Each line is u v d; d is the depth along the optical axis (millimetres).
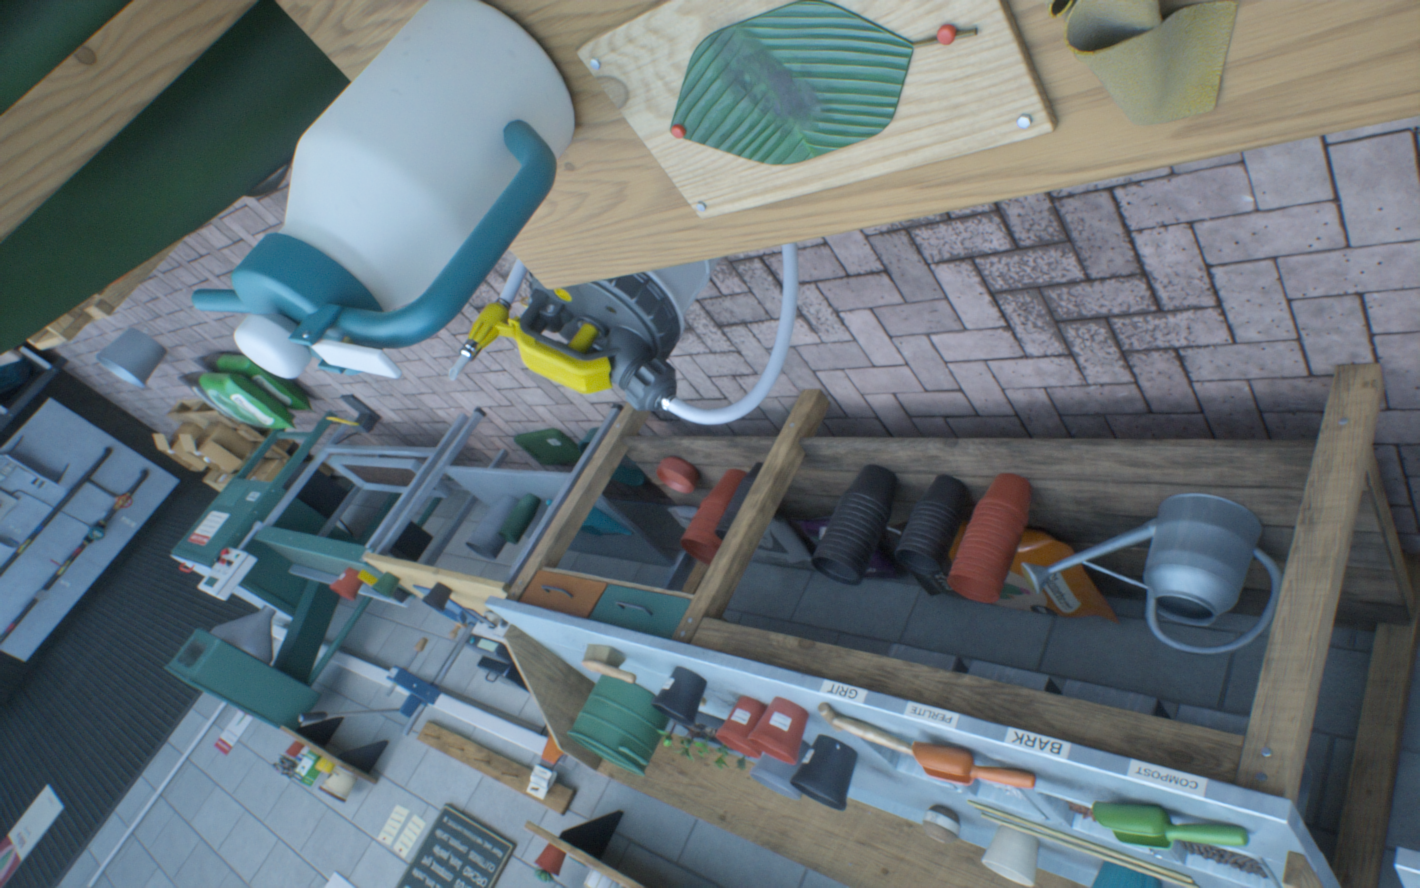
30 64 721
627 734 2733
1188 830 1441
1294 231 1554
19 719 7184
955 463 2267
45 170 648
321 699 4678
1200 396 1964
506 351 3407
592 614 2598
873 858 2402
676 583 3607
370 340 537
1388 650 1986
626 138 681
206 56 846
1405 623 1990
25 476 7713
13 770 6579
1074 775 1570
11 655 7707
